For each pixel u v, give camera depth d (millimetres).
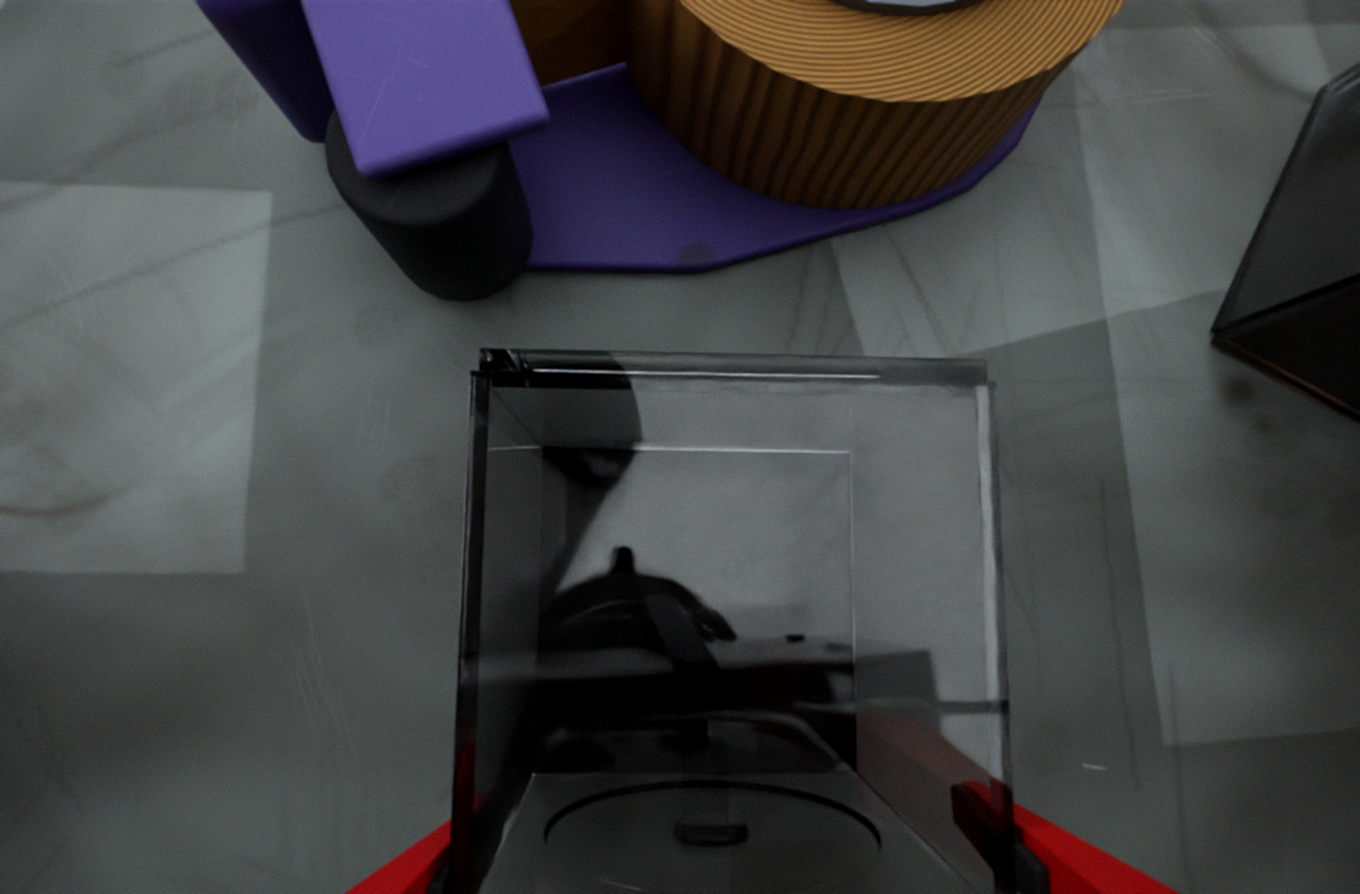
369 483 187
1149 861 187
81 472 184
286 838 177
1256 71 215
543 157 195
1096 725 190
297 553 184
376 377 191
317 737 180
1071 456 198
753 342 197
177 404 187
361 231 195
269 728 179
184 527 184
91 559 182
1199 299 206
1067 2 155
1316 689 195
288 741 179
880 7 150
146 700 179
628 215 194
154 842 175
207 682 180
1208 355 204
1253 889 188
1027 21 154
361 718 181
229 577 183
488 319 194
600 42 187
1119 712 191
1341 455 203
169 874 174
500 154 146
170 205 193
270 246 193
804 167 179
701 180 196
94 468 184
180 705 179
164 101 196
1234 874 188
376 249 195
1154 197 209
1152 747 191
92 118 194
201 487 185
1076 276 204
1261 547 198
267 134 196
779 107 160
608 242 193
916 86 151
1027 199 206
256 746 179
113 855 174
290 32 152
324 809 178
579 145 196
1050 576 194
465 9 141
